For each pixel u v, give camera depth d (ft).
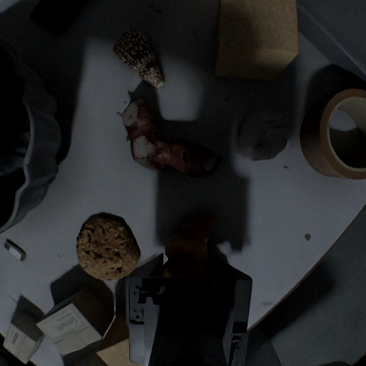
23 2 0.885
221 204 0.898
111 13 0.849
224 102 0.847
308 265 0.884
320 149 0.690
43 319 0.900
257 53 0.613
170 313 0.551
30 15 0.890
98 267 0.934
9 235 1.049
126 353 0.766
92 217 0.973
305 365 3.555
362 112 0.706
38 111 0.684
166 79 0.861
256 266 0.912
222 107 0.850
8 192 1.001
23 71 0.652
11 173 0.949
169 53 0.846
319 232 0.861
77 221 0.985
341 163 0.674
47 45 0.900
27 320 1.050
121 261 0.917
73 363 1.116
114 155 0.926
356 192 0.821
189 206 0.915
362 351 3.379
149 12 0.831
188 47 0.834
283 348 3.558
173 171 0.905
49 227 1.009
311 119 0.738
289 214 0.869
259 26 0.572
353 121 0.787
